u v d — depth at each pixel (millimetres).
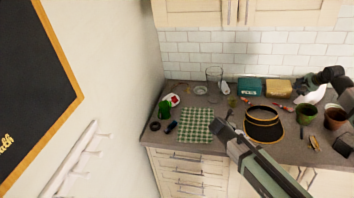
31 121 581
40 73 598
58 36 674
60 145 712
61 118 685
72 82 722
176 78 1703
